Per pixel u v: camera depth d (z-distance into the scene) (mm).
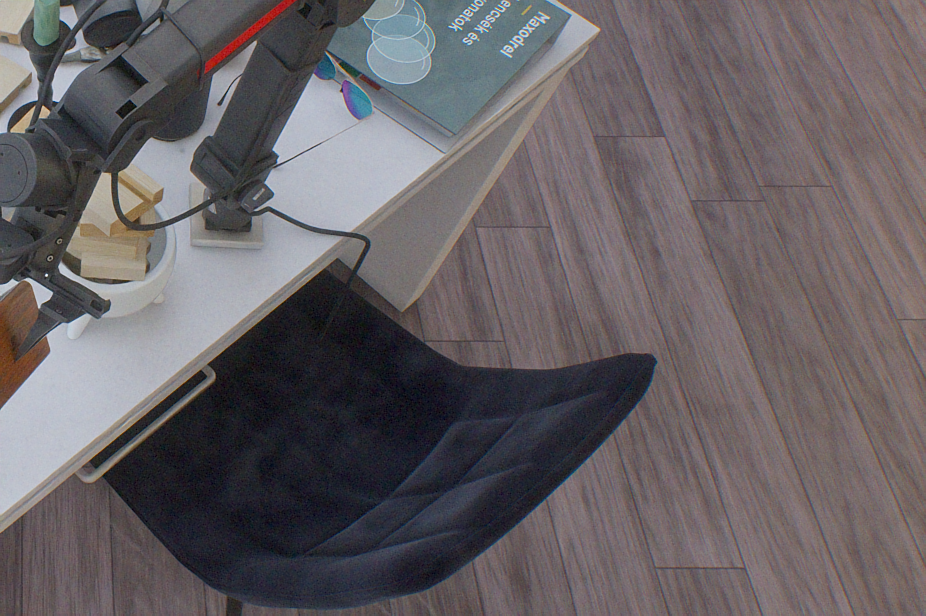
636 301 2073
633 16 2471
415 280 1967
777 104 2332
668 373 1992
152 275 1099
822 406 1956
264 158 1156
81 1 1360
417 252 1916
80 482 1882
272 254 1258
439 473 1259
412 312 2061
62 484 1881
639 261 2121
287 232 1275
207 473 1426
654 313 2059
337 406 1478
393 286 2032
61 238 942
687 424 1938
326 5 962
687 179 2226
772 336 2032
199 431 1452
